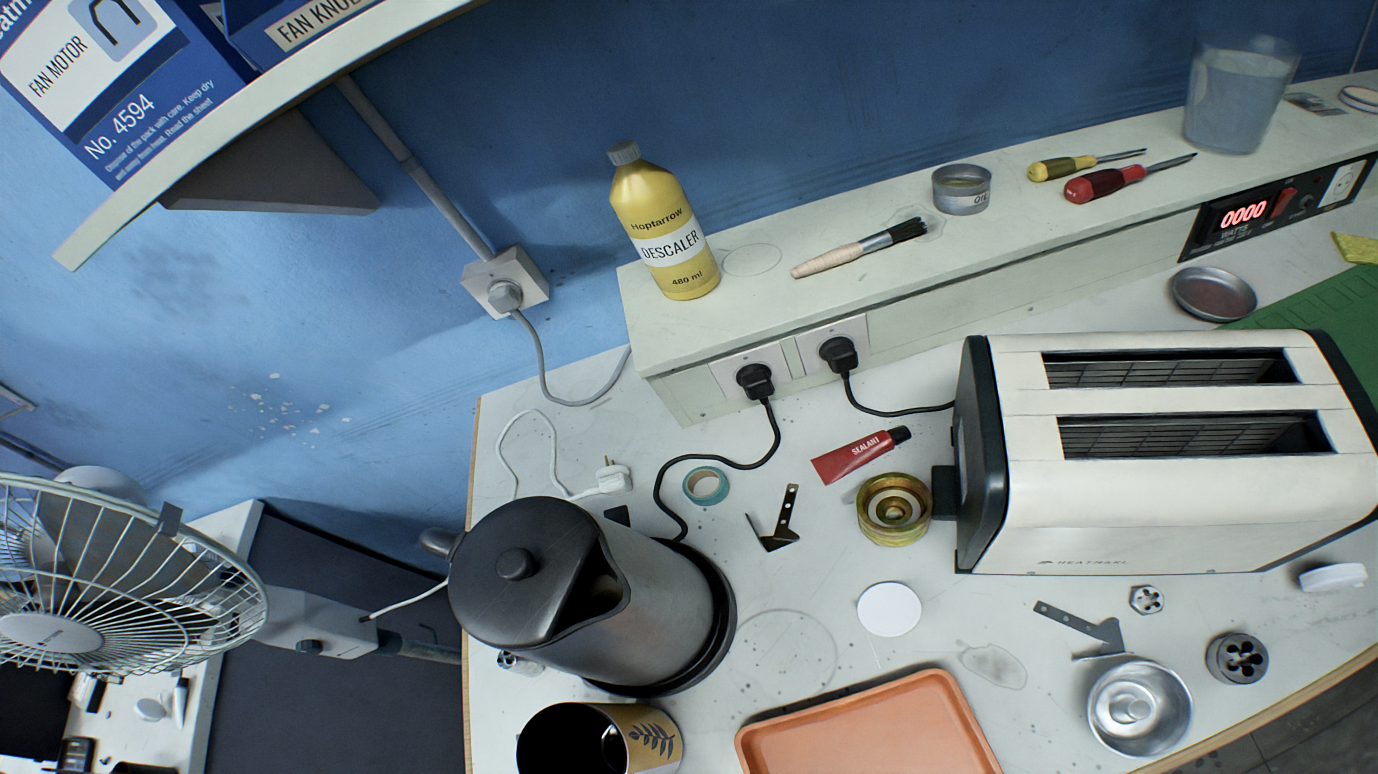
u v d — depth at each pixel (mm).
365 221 506
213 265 494
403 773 862
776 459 534
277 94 205
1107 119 532
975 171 487
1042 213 458
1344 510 188
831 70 461
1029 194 483
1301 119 423
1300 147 395
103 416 630
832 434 532
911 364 557
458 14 323
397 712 949
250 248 492
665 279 507
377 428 791
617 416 647
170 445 721
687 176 542
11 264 395
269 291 544
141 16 176
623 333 722
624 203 431
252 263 508
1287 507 202
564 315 676
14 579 1067
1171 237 468
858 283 472
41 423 603
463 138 458
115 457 713
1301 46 426
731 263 554
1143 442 285
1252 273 465
